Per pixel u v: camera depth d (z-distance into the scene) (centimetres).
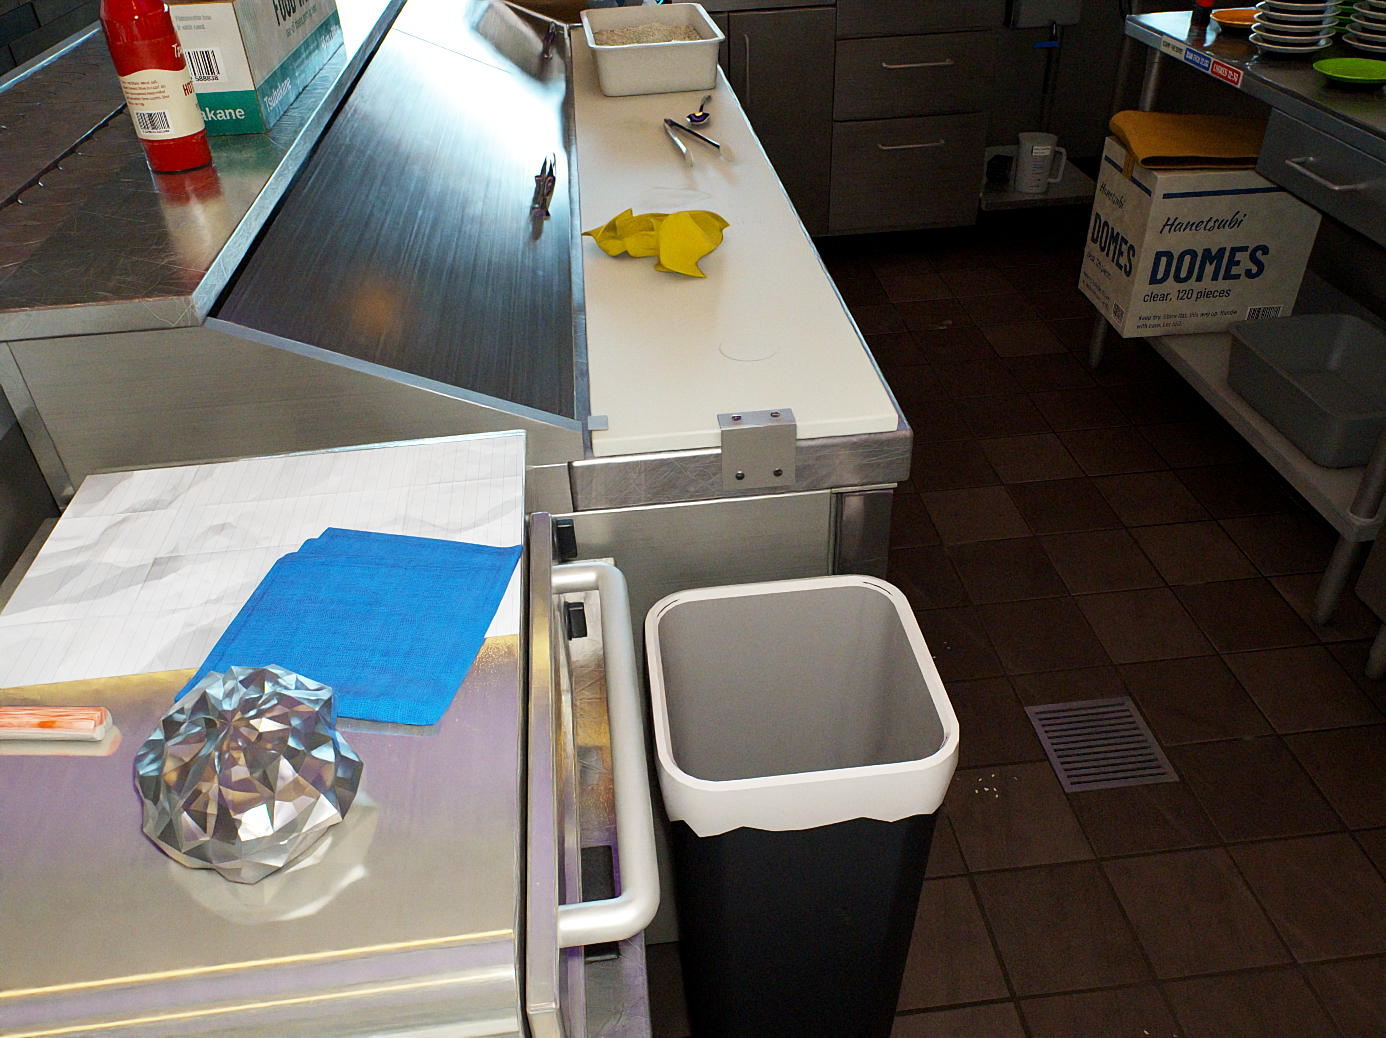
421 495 69.6
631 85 192.1
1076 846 169.2
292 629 58.5
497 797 49.2
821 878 91.8
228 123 121.3
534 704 56.1
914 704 95.1
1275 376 214.8
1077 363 298.5
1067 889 163.0
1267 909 159.0
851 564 108.9
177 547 65.9
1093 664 202.0
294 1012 41.9
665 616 101.0
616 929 47.0
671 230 124.8
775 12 309.3
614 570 67.0
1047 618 212.9
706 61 191.2
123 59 104.8
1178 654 203.3
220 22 115.3
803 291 121.7
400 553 64.2
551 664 58.6
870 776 83.5
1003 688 197.8
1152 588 219.5
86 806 49.6
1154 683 197.4
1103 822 172.7
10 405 90.9
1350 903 159.3
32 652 58.5
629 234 130.7
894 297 338.1
